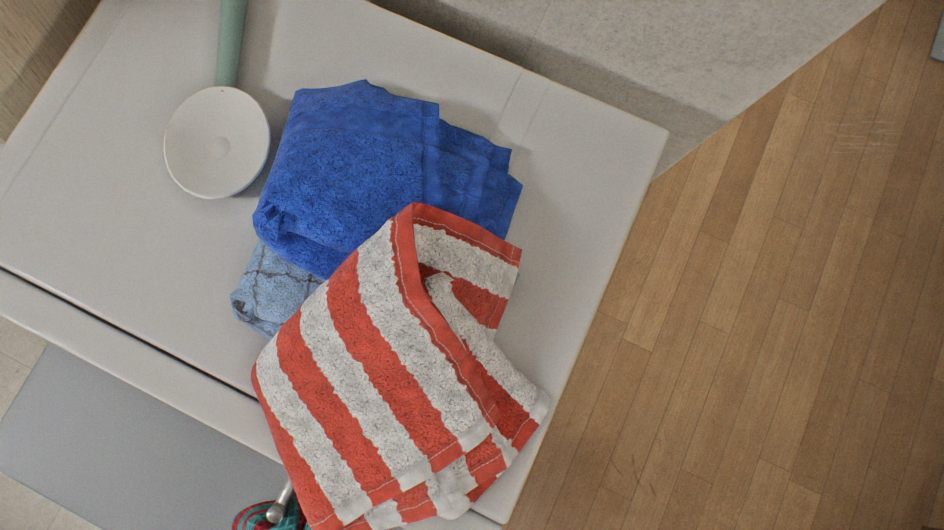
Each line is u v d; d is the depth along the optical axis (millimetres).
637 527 1732
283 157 372
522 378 383
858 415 1790
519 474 381
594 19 504
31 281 417
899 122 1995
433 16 595
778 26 431
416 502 358
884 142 1980
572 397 1816
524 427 381
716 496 1747
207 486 630
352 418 353
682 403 1806
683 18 462
